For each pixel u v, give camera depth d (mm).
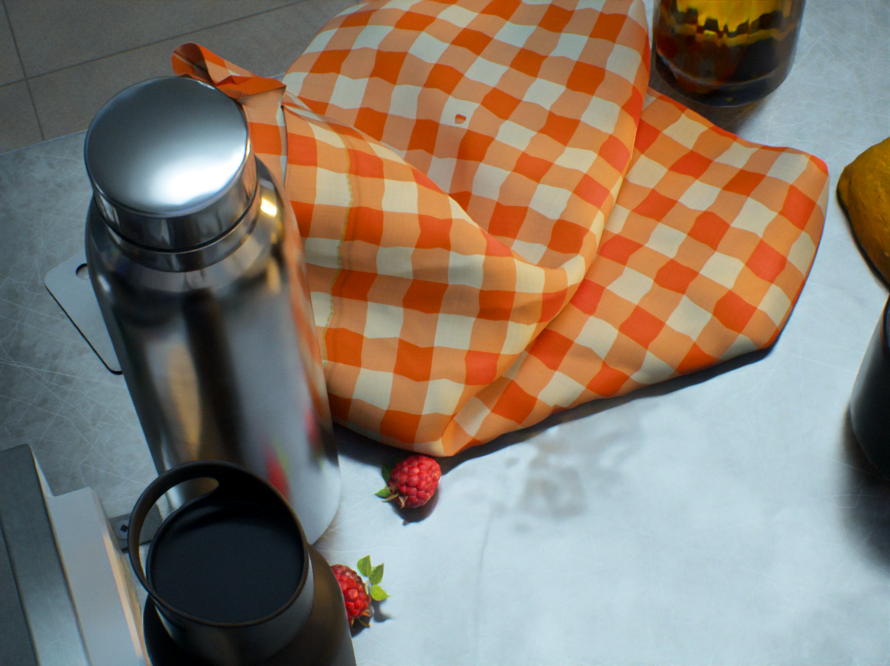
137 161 733
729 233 1010
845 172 1037
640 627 953
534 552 969
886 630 950
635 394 999
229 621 725
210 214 733
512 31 1071
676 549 968
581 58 1048
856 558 964
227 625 705
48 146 1064
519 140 1025
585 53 1049
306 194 933
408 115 1049
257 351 802
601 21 1056
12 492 863
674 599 958
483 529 974
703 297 995
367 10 1091
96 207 773
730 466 984
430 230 947
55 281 1029
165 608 701
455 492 982
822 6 1085
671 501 978
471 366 964
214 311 770
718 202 1020
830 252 1028
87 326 1019
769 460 985
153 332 780
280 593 728
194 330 776
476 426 980
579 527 974
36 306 1027
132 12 2119
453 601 961
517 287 960
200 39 2104
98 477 990
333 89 1065
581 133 1030
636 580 962
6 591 1874
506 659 949
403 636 955
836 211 1037
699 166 1040
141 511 713
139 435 998
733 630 952
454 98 1040
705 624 953
